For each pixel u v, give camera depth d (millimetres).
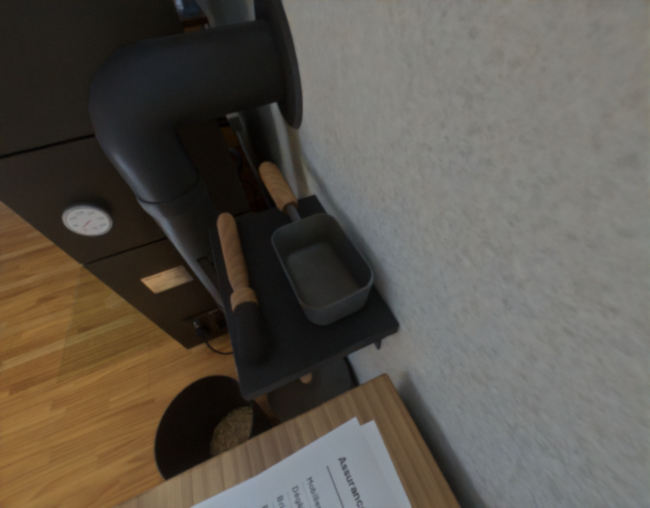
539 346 115
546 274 101
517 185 99
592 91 71
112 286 563
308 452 245
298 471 237
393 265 224
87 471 693
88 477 685
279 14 253
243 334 231
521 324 120
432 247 163
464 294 150
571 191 83
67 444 734
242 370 237
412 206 168
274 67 291
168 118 288
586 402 104
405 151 155
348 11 159
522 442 148
